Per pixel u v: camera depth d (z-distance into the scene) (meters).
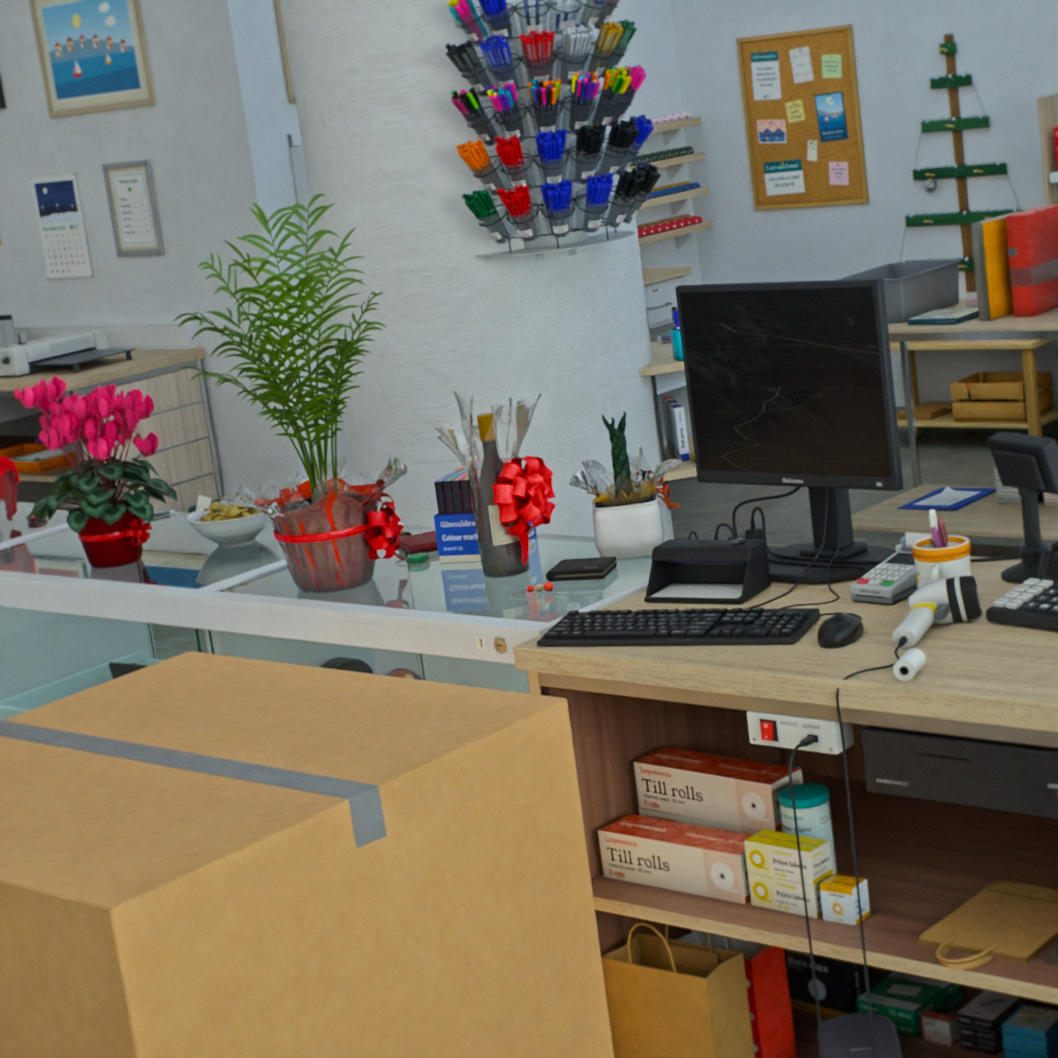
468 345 5.952
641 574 6.237
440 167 5.856
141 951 2.885
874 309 3.688
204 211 8.829
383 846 3.203
